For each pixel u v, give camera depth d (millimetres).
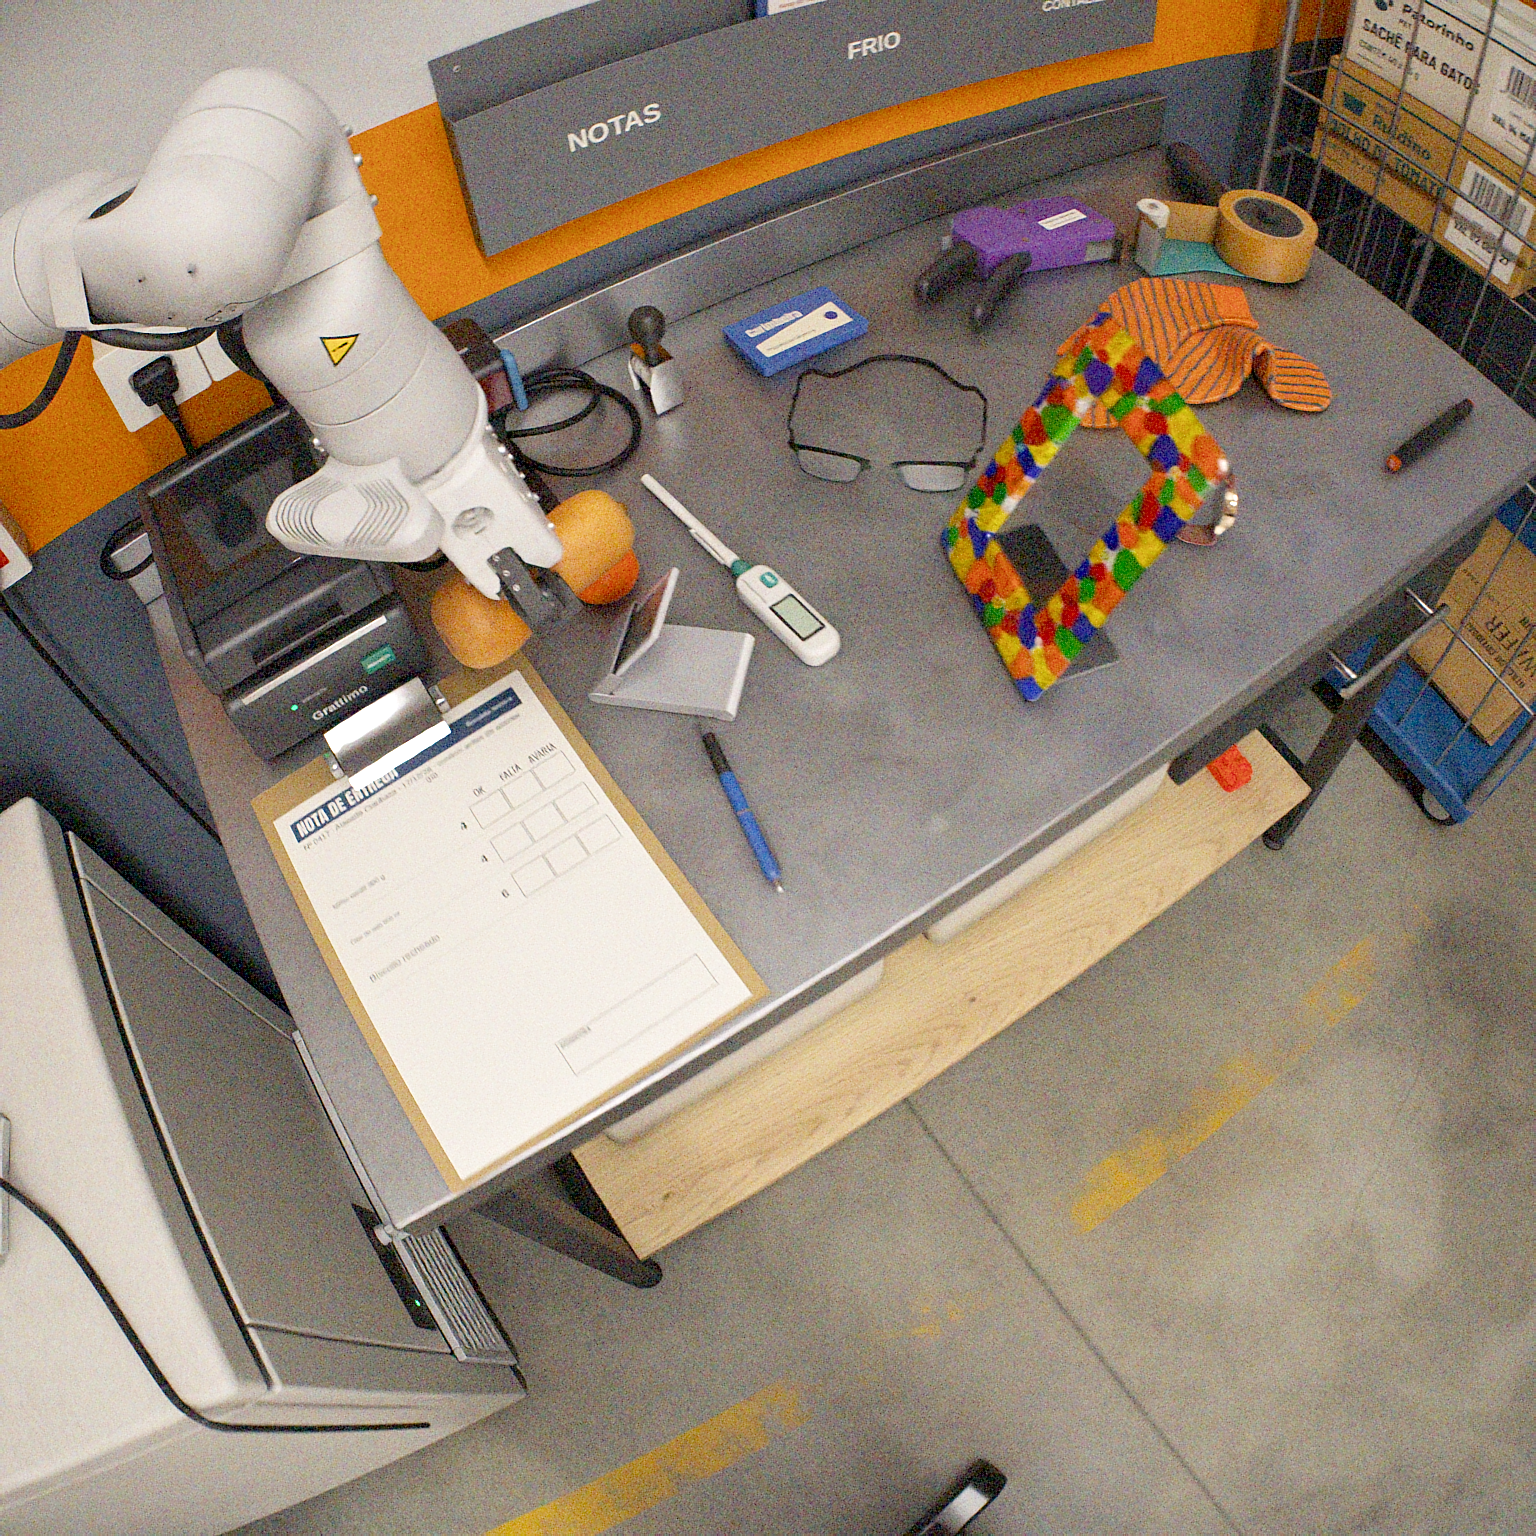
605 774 779
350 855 758
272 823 775
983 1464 1227
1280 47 1090
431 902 737
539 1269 1437
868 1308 1390
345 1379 801
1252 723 926
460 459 510
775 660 822
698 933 716
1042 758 769
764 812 761
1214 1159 1453
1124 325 974
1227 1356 1304
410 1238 1249
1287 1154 1443
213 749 815
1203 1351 1312
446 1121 660
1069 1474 1243
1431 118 1005
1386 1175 1406
